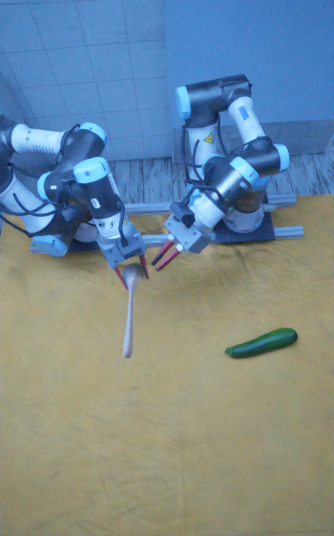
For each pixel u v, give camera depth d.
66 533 0.810
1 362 0.983
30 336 1.013
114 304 1.047
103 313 1.036
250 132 0.787
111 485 0.850
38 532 0.813
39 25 1.561
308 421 0.899
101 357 0.982
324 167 2.315
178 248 0.724
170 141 2.260
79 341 1.003
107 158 2.364
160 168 2.349
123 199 2.250
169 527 0.809
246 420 0.904
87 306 1.047
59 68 1.760
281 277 1.069
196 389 0.939
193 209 0.700
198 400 0.928
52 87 1.855
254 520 0.811
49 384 0.955
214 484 0.845
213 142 0.885
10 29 1.569
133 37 1.643
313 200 1.185
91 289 1.069
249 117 0.798
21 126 0.759
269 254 1.103
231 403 0.923
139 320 1.024
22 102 1.925
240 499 0.830
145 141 2.247
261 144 0.763
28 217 0.844
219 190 0.678
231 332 1.002
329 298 1.037
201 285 1.065
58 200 0.654
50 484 0.853
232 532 0.802
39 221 0.858
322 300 1.035
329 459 0.860
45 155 2.304
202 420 0.907
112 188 0.645
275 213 1.167
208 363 0.967
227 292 1.053
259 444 0.880
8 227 1.172
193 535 0.802
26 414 0.924
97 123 2.095
